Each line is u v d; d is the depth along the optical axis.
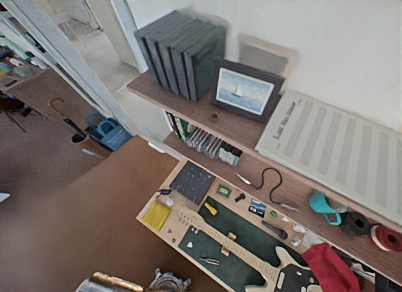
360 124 0.331
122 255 1.448
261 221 0.946
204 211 0.964
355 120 0.336
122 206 1.664
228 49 0.384
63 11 3.603
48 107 1.575
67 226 1.552
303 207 0.571
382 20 0.222
